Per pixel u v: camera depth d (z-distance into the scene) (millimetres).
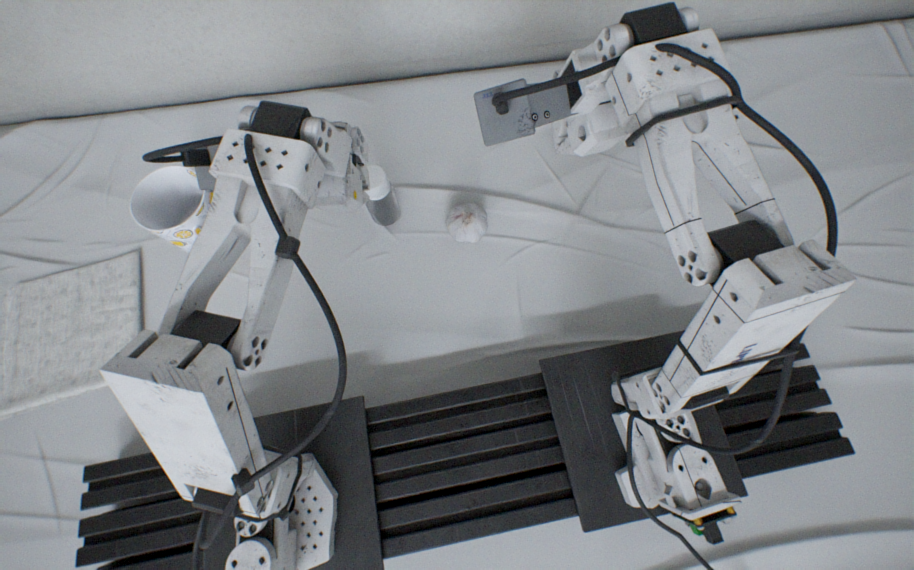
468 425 407
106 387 460
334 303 491
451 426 407
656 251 507
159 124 564
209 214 234
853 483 423
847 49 594
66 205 537
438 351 471
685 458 323
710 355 221
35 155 555
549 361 420
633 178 540
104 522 384
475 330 478
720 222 519
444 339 475
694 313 482
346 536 373
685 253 218
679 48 212
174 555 376
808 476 426
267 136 236
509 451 406
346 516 378
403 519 382
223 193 235
